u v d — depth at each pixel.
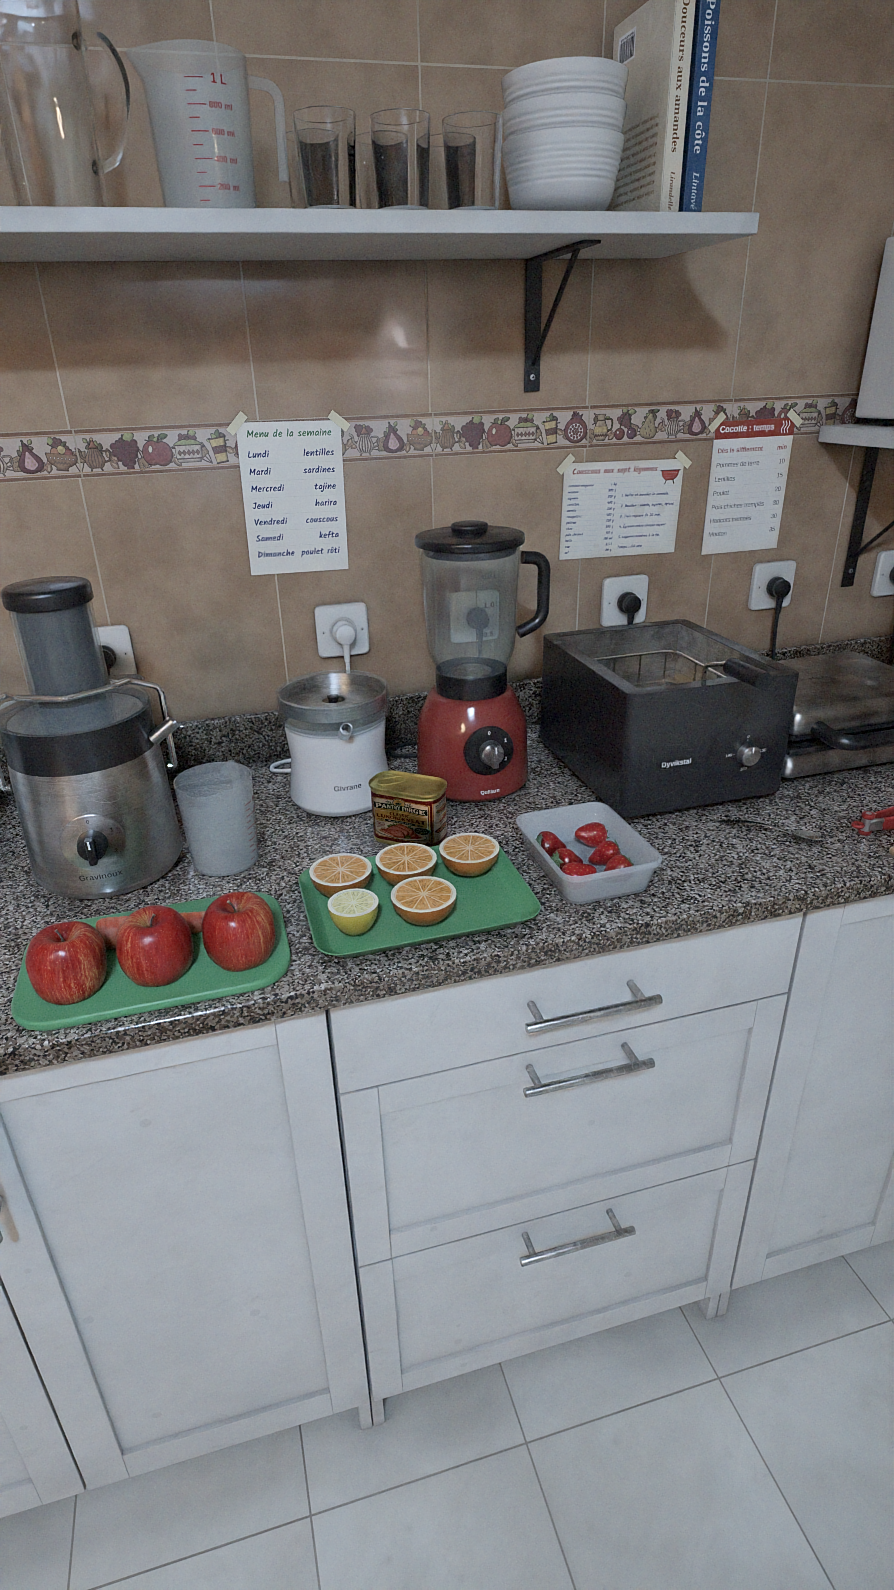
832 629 1.601
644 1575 1.147
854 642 1.603
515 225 0.958
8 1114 0.878
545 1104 1.090
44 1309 0.999
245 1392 1.180
